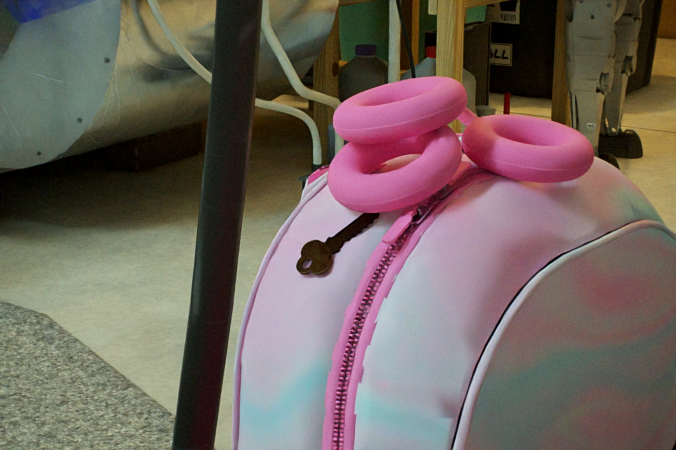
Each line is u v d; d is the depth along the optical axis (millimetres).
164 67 1850
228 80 240
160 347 1558
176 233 2039
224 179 244
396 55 2168
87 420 1353
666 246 716
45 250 1949
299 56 2175
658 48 4094
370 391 590
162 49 1822
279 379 629
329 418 607
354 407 596
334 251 626
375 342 592
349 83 2438
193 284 253
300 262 633
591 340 655
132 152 2432
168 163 2517
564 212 652
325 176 690
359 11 3082
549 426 637
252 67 240
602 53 2280
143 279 1813
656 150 2633
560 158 641
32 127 1877
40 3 1795
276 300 637
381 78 2405
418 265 599
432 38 2633
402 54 2876
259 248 1960
